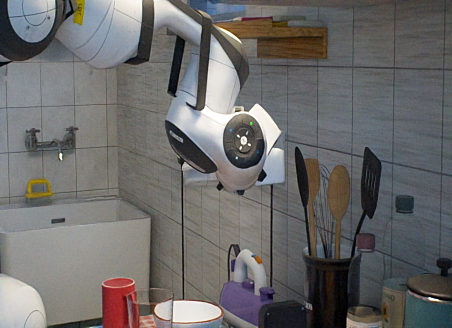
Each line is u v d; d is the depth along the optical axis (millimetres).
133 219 2895
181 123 1213
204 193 2469
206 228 2465
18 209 3115
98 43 1061
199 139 1206
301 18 1794
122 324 1749
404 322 1079
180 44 1256
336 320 1479
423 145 1431
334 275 1471
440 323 1022
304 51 1807
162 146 2841
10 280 951
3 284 939
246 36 1763
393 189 1523
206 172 1248
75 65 3308
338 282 1473
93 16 1039
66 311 2812
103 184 3405
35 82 3239
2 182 3213
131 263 2903
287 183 1938
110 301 1744
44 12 918
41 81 3250
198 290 2554
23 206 3158
